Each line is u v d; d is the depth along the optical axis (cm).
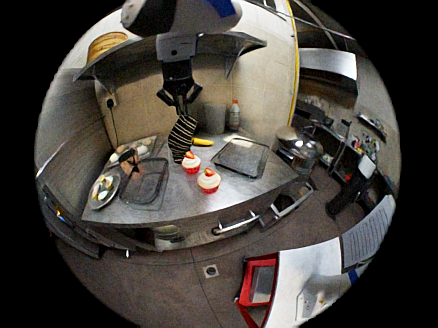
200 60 45.5
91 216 15.8
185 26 5.0
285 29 28.5
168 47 10.4
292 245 66.9
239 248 75.2
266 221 95.5
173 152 37.0
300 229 78.8
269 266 41.0
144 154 47.4
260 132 93.9
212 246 77.8
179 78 17.7
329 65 52.0
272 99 76.0
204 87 57.8
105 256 35.4
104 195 23.3
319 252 17.1
